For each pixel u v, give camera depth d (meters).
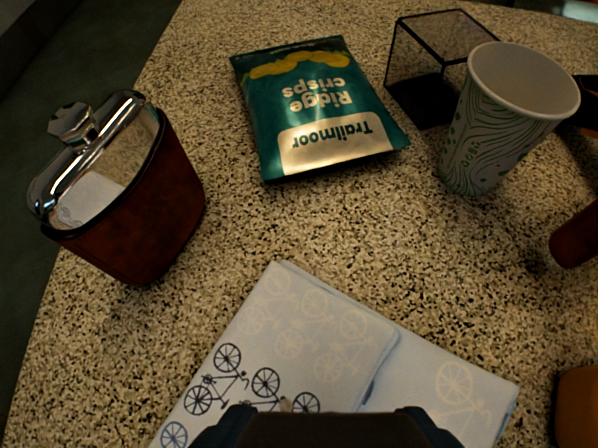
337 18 0.407
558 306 0.227
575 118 0.273
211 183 0.288
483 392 0.193
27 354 0.222
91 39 1.740
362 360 0.202
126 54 1.626
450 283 0.240
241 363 0.203
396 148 0.273
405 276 0.244
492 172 0.235
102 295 0.244
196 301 0.240
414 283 0.241
